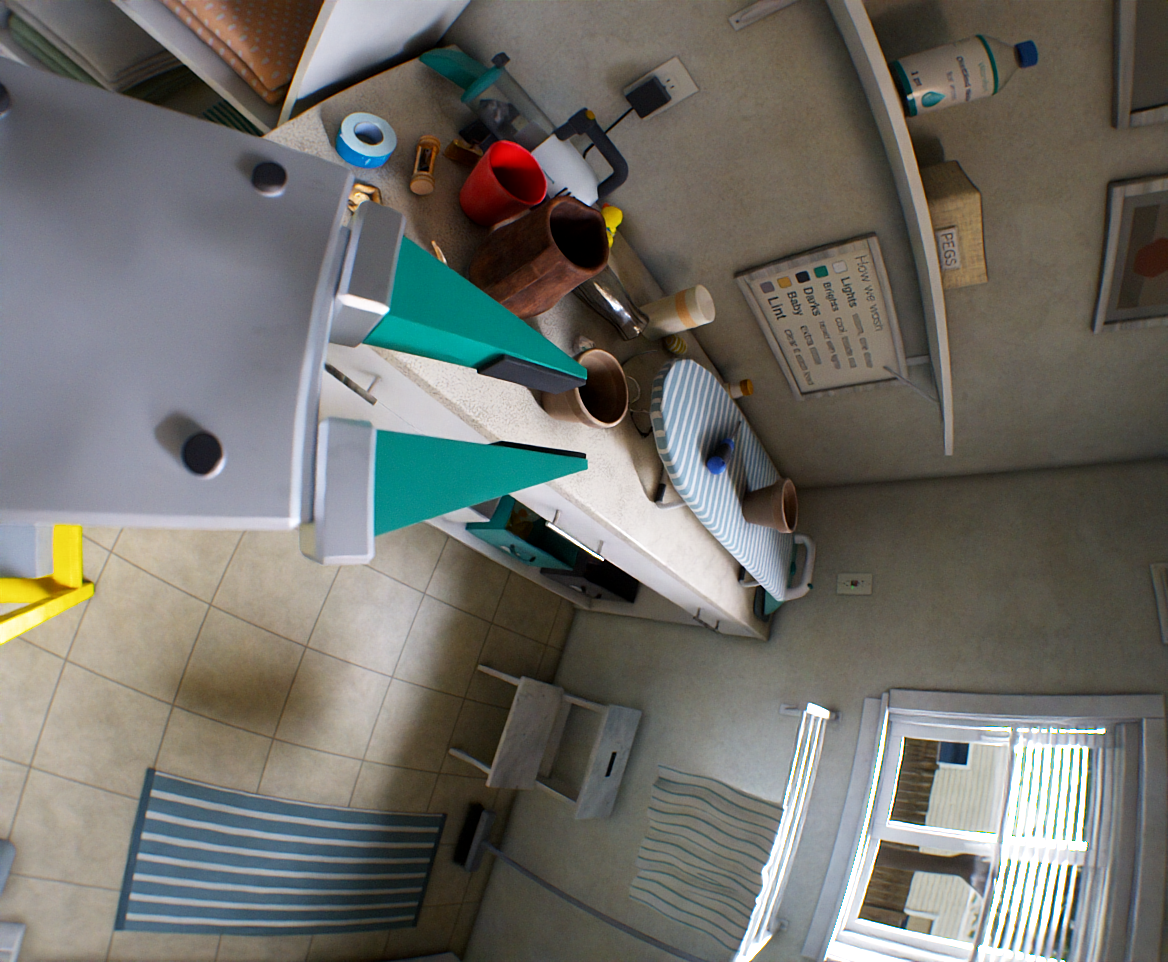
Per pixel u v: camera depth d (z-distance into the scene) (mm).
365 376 522
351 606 1135
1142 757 444
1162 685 478
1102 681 593
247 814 758
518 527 1505
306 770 931
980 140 404
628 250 827
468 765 1360
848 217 630
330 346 475
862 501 1308
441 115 482
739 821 719
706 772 1152
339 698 1059
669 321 787
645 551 797
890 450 1147
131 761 564
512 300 489
